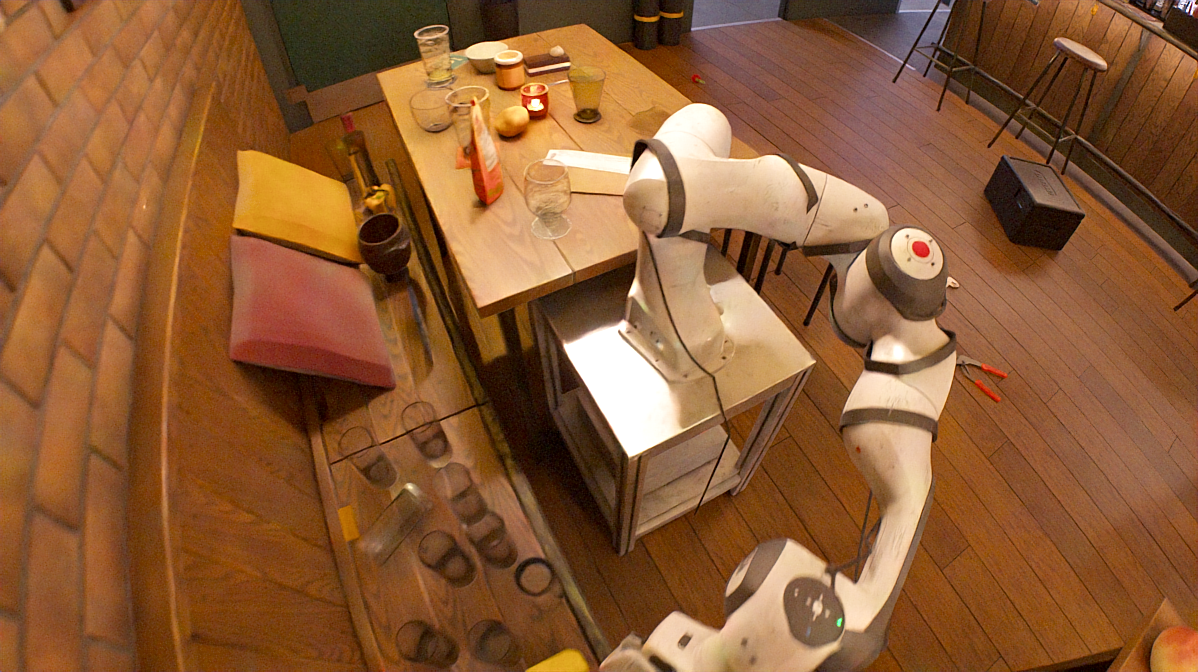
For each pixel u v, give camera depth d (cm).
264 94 217.7
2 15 38.6
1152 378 163.3
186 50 114.7
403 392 111.3
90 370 50.2
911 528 51.4
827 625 40.3
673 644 49.5
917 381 55.1
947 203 227.6
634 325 93.9
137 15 83.7
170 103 98.0
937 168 246.2
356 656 76.0
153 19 92.5
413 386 112.4
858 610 47.5
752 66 308.9
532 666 78.5
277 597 64.2
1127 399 157.7
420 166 112.1
